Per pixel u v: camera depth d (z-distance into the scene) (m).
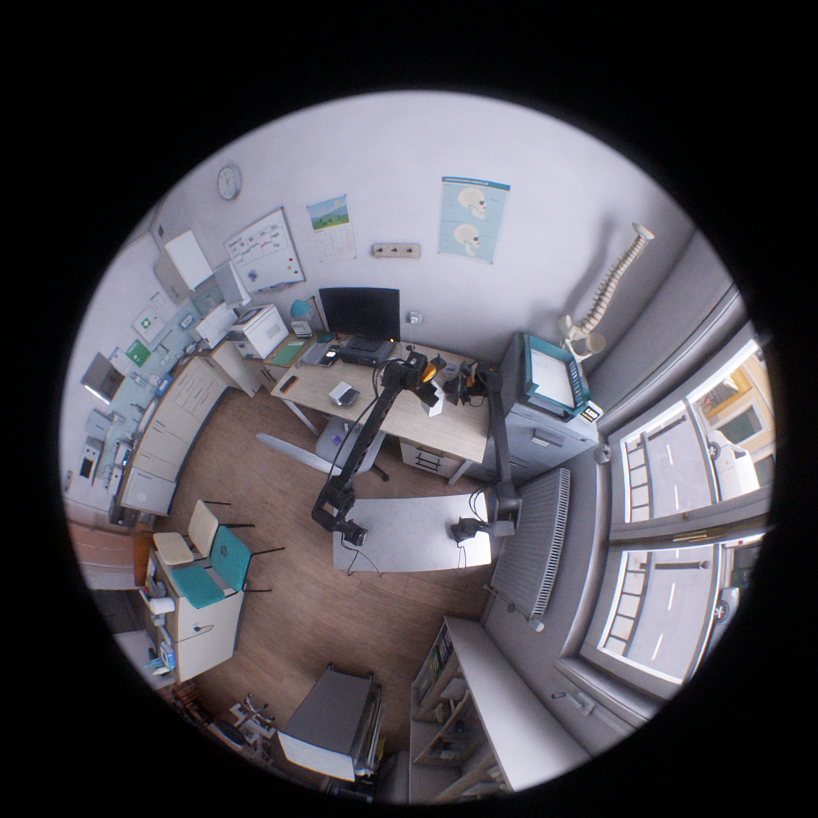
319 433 1.789
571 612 0.480
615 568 0.437
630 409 0.569
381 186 0.356
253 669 0.695
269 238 0.580
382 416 0.502
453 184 0.313
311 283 0.966
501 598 0.967
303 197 0.366
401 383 0.497
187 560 0.663
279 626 1.015
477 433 0.984
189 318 1.139
